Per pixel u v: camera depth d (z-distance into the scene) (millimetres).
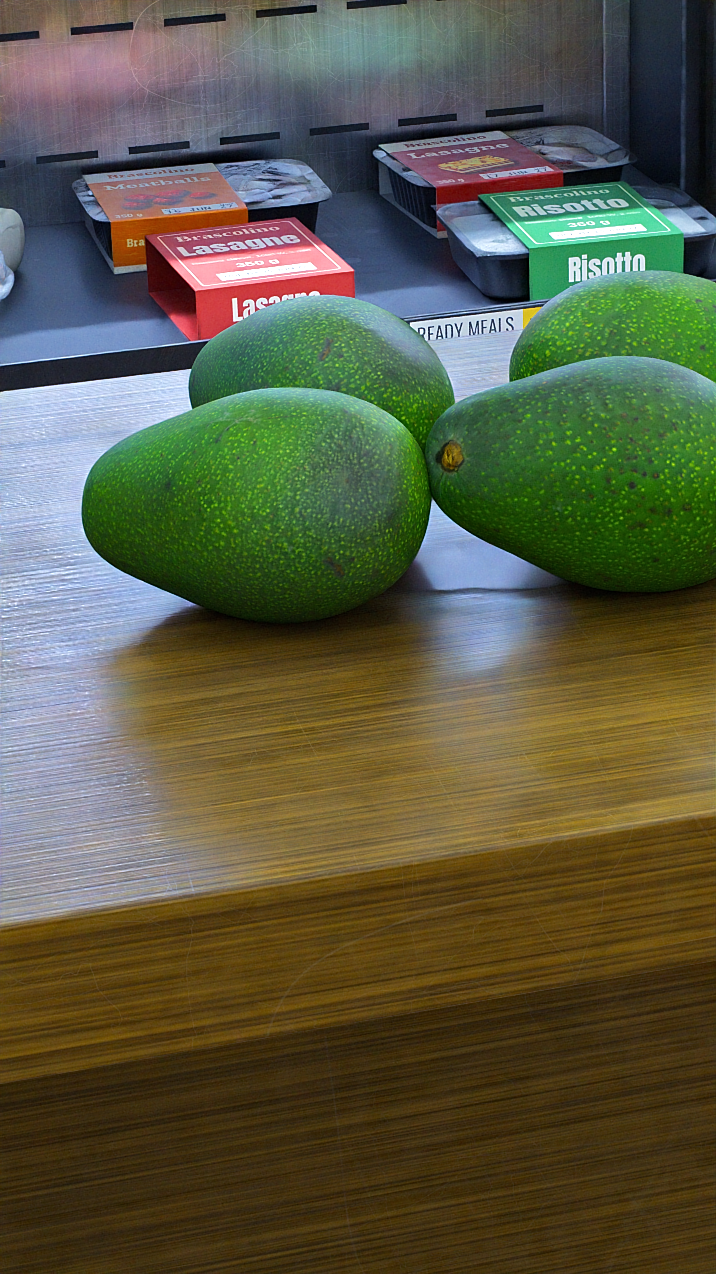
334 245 2433
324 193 2421
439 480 729
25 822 656
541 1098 1003
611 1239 1032
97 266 2403
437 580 767
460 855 637
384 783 667
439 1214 1009
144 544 739
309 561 718
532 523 726
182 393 904
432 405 773
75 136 2494
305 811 656
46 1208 968
